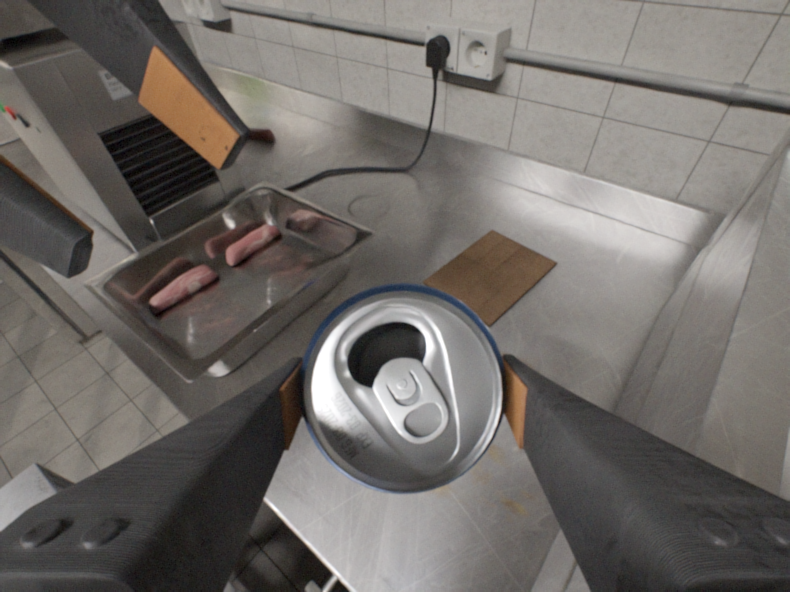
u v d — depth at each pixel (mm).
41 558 51
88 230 73
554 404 92
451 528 380
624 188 653
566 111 661
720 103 533
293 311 548
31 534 54
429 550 369
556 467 85
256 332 502
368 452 109
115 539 53
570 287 589
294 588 1094
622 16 543
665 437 202
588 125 652
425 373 109
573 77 624
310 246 677
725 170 573
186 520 61
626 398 396
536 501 393
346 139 947
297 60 982
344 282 616
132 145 588
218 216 649
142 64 99
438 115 821
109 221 645
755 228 264
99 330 1751
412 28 743
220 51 1156
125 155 597
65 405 1513
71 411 1494
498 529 378
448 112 802
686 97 552
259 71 1099
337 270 585
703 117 553
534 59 626
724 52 501
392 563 363
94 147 551
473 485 406
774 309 202
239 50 1099
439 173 824
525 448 107
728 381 176
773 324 196
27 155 959
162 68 97
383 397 109
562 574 253
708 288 304
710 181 593
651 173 636
